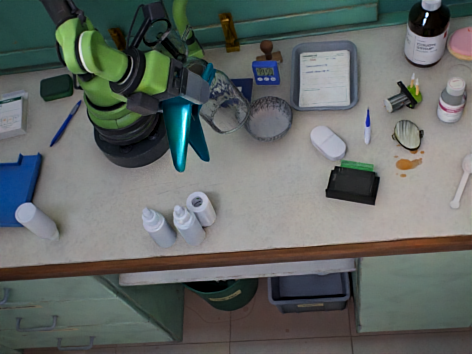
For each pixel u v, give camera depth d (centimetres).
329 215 113.3
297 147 121.9
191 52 120.3
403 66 126.7
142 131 120.4
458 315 162.6
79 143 132.8
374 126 120.9
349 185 111.8
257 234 114.2
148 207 121.5
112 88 82.0
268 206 116.6
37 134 136.3
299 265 139.0
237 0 126.2
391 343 185.6
